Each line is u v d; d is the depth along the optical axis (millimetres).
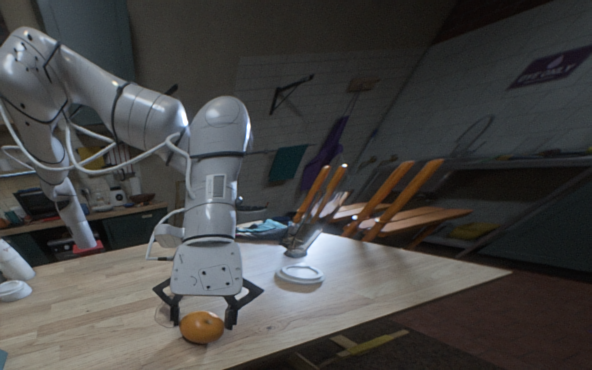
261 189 2314
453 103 1703
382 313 307
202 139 214
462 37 1560
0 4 1000
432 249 1884
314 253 505
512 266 1517
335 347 1112
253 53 1409
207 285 252
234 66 1432
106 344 323
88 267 610
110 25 970
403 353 1032
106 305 419
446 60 1654
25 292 495
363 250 487
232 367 267
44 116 284
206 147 216
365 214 571
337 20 1405
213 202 228
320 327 298
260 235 617
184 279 260
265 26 1325
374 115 2026
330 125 1971
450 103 1715
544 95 1392
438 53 1673
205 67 1392
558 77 1334
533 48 1365
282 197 2499
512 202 1647
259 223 725
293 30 1379
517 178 1590
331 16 1381
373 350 1068
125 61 1062
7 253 511
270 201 2492
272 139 1910
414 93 1853
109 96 237
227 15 1242
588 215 1198
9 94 260
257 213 2073
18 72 240
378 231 564
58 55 246
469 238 1696
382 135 2132
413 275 378
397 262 423
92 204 1752
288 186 2395
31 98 259
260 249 567
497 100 1538
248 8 1245
